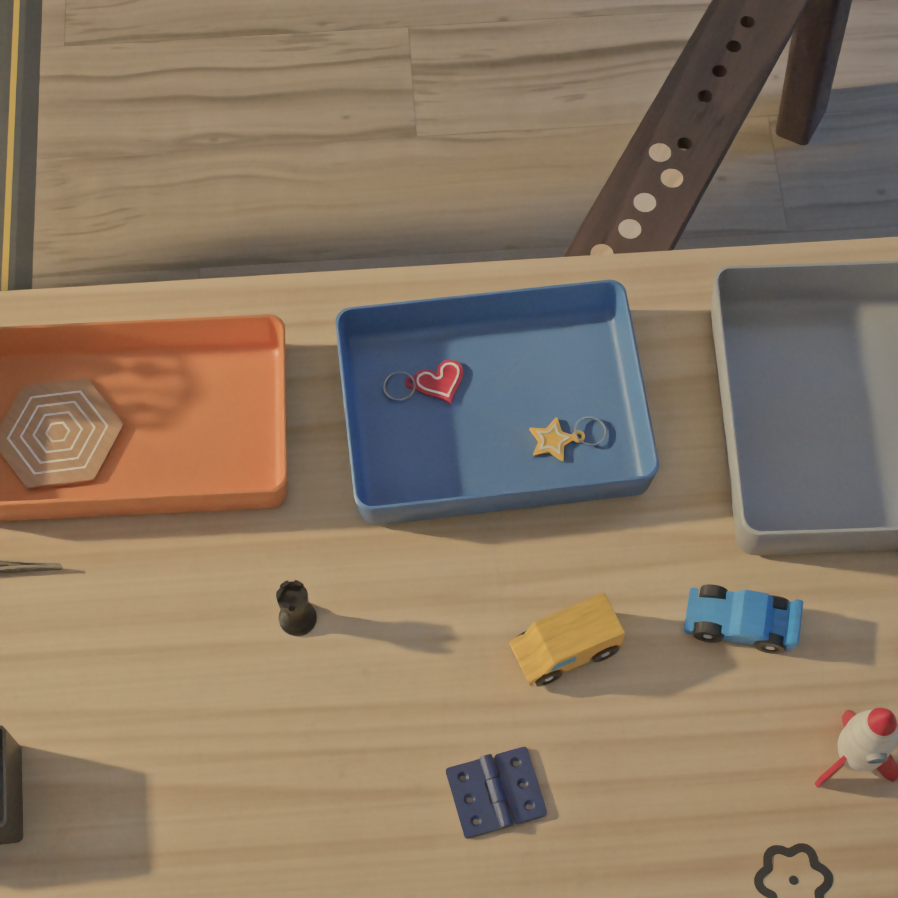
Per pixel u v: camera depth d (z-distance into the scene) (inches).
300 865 44.41
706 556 47.97
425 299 49.58
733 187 95.04
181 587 47.59
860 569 47.81
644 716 46.06
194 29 99.55
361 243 93.54
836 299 51.09
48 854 44.53
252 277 51.71
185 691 46.35
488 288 51.55
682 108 62.83
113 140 96.34
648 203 61.13
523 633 46.27
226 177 95.32
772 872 44.34
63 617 47.23
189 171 95.48
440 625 47.13
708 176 61.60
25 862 44.45
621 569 47.81
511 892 44.13
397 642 46.92
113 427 49.28
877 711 42.04
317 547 48.08
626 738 45.81
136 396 49.91
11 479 48.82
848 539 46.73
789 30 64.30
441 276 51.72
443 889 44.16
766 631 46.12
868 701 46.23
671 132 62.39
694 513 48.51
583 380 50.13
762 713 46.09
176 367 50.31
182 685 46.42
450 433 49.42
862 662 46.68
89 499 46.98
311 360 50.54
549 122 96.84
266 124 96.79
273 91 97.73
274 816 44.94
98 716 46.06
